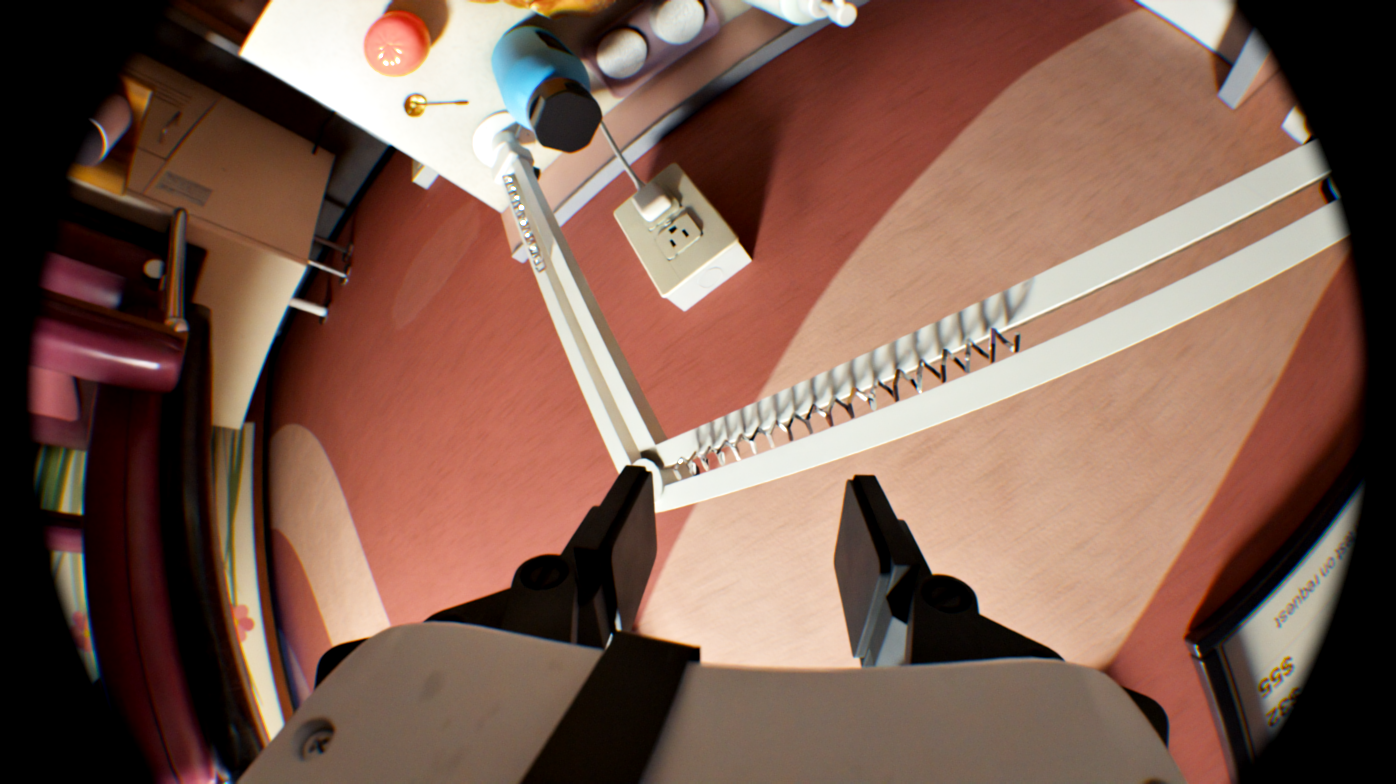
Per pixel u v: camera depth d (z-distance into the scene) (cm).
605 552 8.0
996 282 24.4
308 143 70.4
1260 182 5.9
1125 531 17.9
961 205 26.3
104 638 14.0
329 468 66.4
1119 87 20.6
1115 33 20.6
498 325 46.3
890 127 29.8
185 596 24.1
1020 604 20.2
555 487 37.5
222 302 51.6
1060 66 23.3
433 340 53.1
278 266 54.9
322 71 24.1
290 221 58.6
